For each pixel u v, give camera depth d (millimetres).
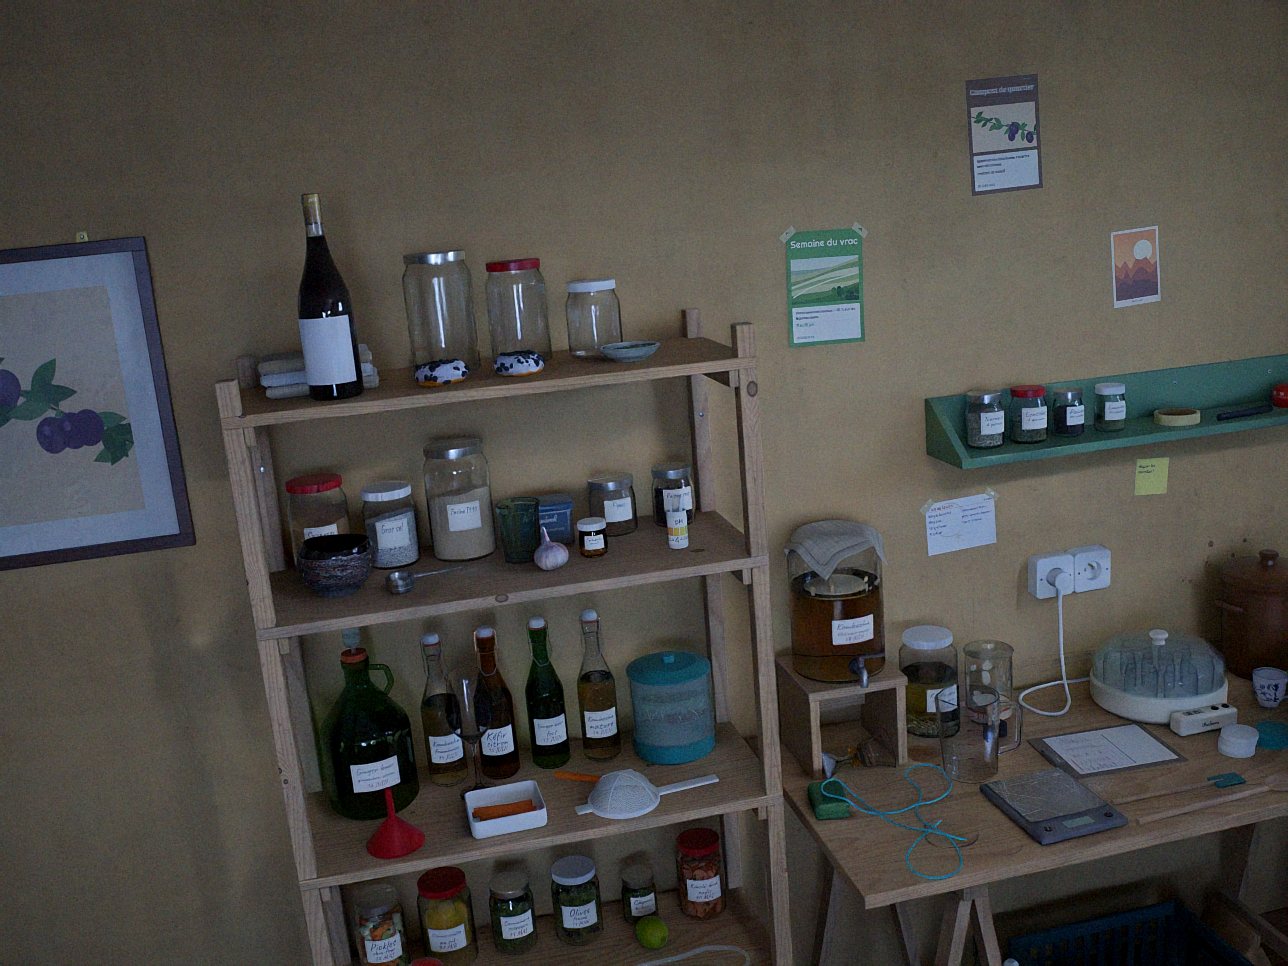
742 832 2443
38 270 1942
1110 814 1956
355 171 2022
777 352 2248
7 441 1985
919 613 2426
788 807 2454
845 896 2529
